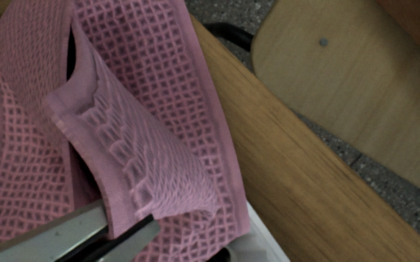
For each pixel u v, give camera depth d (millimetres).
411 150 817
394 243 528
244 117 529
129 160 225
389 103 817
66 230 204
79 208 224
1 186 511
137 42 526
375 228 528
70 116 218
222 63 529
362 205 528
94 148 216
